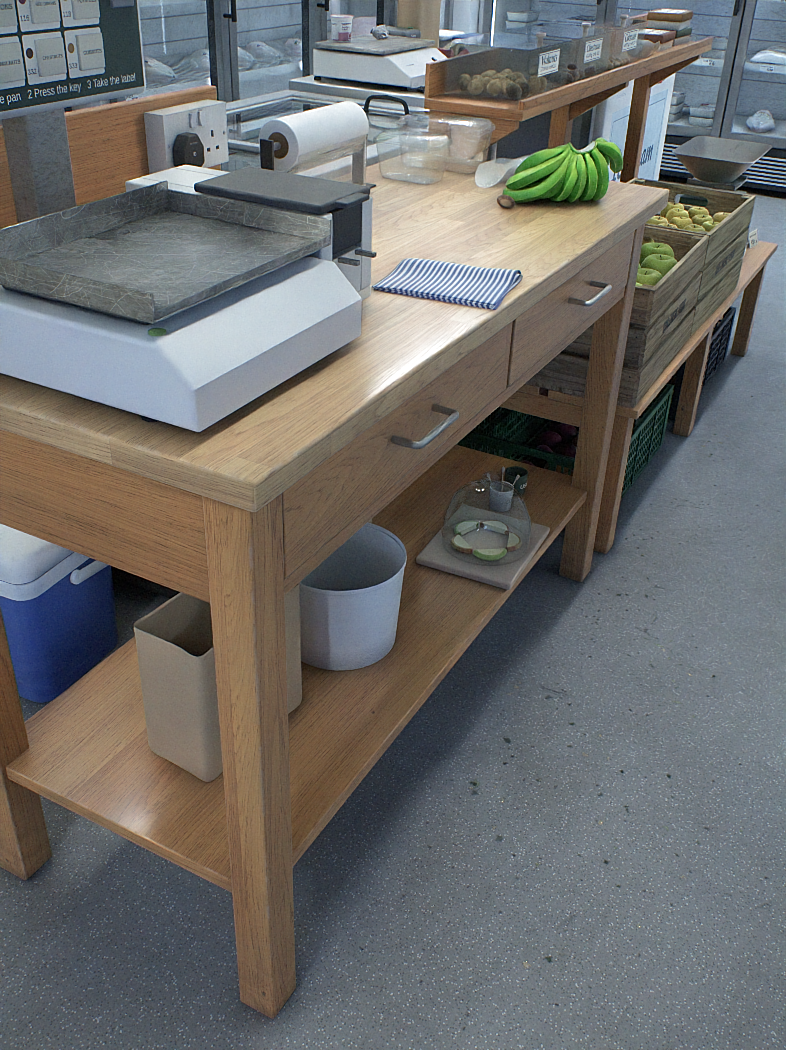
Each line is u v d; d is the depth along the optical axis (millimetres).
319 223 1208
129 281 1068
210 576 1092
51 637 1951
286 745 1245
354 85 2975
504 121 2188
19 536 1893
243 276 1079
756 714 2055
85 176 1407
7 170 1290
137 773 1526
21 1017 1451
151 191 1269
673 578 2461
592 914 1634
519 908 1639
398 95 2878
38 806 1622
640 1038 1458
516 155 3779
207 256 1150
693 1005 1504
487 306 1386
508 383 1600
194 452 1003
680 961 1566
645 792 1863
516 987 1519
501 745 1953
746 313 3626
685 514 2724
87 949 1548
